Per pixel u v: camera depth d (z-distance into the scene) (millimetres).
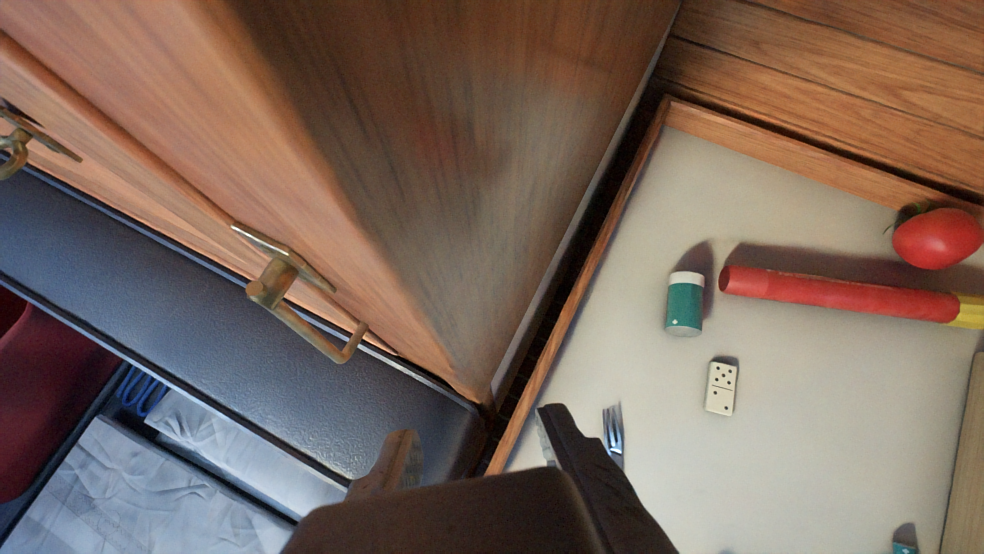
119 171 136
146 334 314
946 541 373
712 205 494
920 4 348
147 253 337
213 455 639
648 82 523
